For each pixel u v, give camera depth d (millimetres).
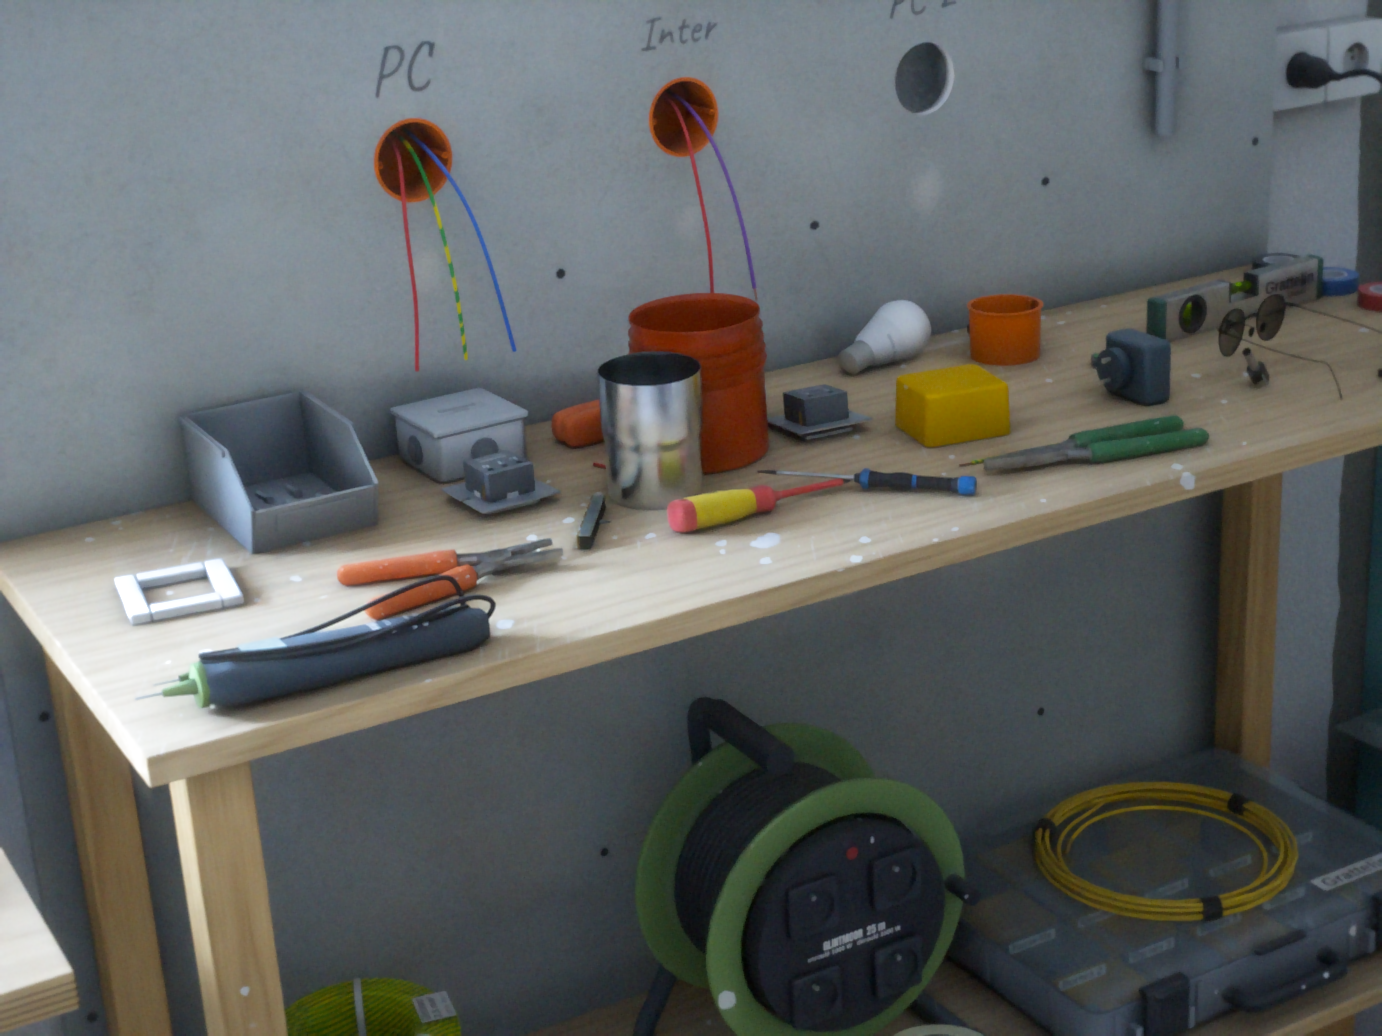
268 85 1798
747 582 1634
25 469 1790
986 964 2176
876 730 2313
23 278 1745
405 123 1917
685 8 1964
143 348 1809
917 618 2297
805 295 2114
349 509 1757
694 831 2020
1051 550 2362
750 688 2216
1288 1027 2114
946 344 2163
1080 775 2479
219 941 1514
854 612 2254
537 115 1923
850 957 1972
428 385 1945
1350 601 2720
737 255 2064
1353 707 2779
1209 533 2471
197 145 1784
